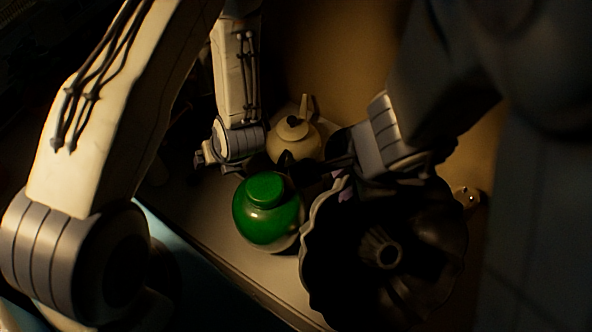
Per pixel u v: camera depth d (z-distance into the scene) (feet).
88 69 1.069
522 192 0.377
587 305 0.269
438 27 0.598
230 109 1.902
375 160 1.333
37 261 0.954
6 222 0.989
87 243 0.967
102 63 1.110
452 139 1.116
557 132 0.298
